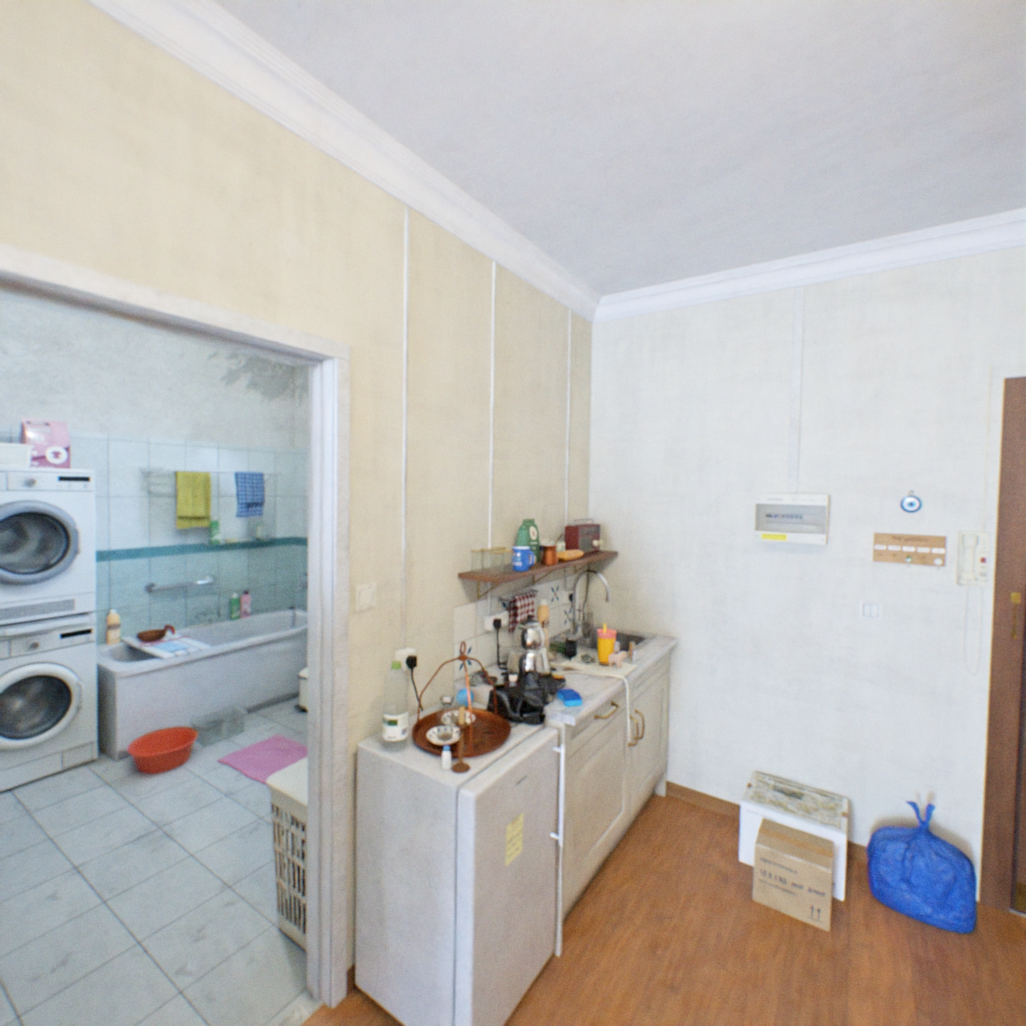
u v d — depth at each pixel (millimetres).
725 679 2735
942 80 1384
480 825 1464
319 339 1563
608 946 1937
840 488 2432
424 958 1548
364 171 1673
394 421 1838
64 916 2030
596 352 3112
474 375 2203
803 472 2516
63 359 3425
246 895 2149
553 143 1661
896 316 2302
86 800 2772
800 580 2531
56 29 1051
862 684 2398
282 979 1786
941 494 2227
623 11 1200
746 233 2216
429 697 2036
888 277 2315
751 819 2367
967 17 1201
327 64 1365
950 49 1287
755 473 2635
